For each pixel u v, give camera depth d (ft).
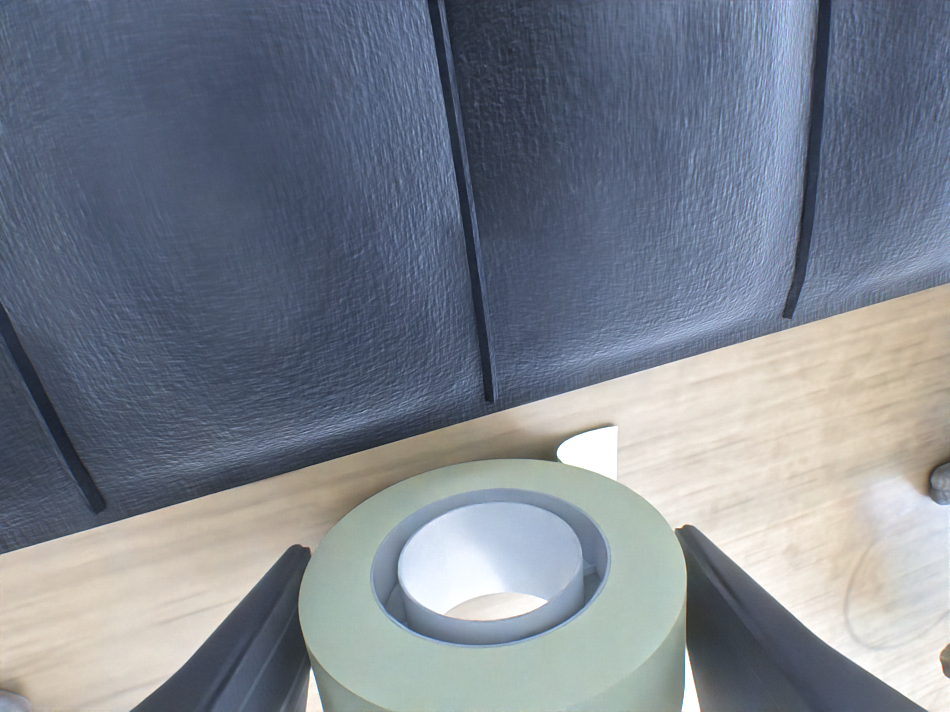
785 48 0.274
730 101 0.260
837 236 0.345
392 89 0.235
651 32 0.238
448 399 0.312
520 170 0.267
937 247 0.358
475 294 0.292
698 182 0.270
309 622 0.265
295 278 0.228
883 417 0.490
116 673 0.352
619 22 0.236
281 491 0.350
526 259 0.285
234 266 0.217
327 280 0.235
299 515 0.358
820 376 0.455
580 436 0.400
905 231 0.343
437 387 0.300
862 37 0.302
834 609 0.547
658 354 0.350
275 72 0.203
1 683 0.333
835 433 0.479
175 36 0.190
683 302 0.306
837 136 0.323
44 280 0.221
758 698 0.227
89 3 0.185
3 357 0.240
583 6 0.235
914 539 0.553
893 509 0.530
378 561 0.305
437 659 0.239
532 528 0.334
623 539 0.295
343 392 0.268
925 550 0.563
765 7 0.254
